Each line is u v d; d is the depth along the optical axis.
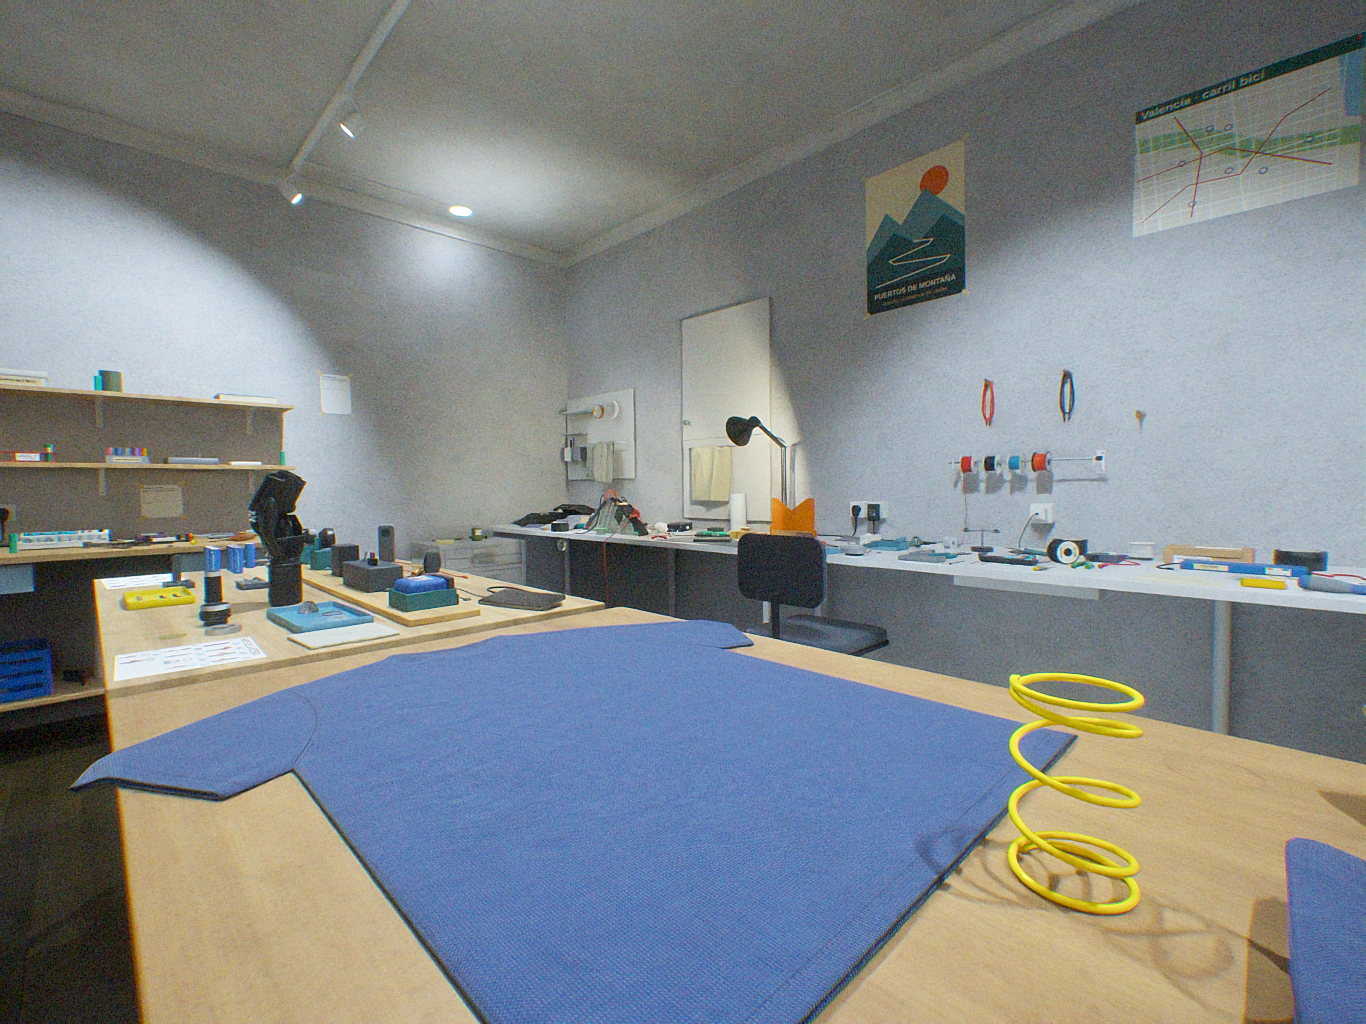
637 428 3.865
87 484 2.699
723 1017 0.250
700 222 3.417
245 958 0.291
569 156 3.021
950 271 2.451
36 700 2.259
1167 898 0.327
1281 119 1.769
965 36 2.237
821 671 0.730
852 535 2.767
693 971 0.275
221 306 3.013
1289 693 1.799
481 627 1.004
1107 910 0.314
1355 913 0.262
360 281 3.445
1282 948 0.291
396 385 3.591
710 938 0.295
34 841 1.735
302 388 3.260
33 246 2.571
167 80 2.433
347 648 0.866
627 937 0.296
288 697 0.644
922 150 2.516
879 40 2.252
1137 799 0.321
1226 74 1.850
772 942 0.292
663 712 0.590
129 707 0.632
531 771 0.470
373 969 0.284
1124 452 2.063
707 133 2.836
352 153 2.975
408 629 0.969
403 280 3.606
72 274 2.653
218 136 2.821
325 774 0.469
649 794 0.433
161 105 2.590
